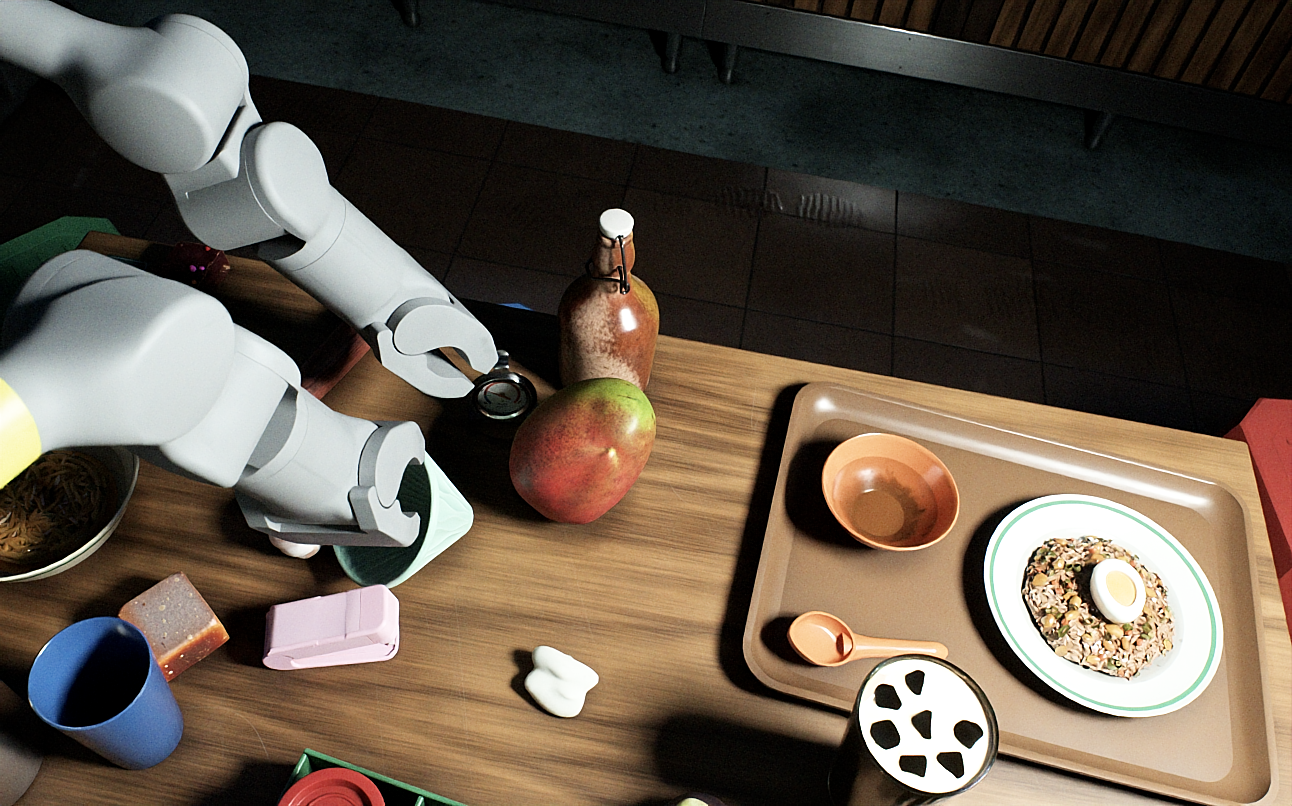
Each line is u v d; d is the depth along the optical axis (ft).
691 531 2.824
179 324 1.317
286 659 2.421
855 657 2.624
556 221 7.052
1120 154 8.200
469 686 2.494
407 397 3.003
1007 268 7.231
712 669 2.585
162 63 1.743
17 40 1.706
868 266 7.099
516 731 2.439
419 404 2.992
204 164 1.861
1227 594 2.859
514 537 2.756
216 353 1.408
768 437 3.050
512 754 2.406
